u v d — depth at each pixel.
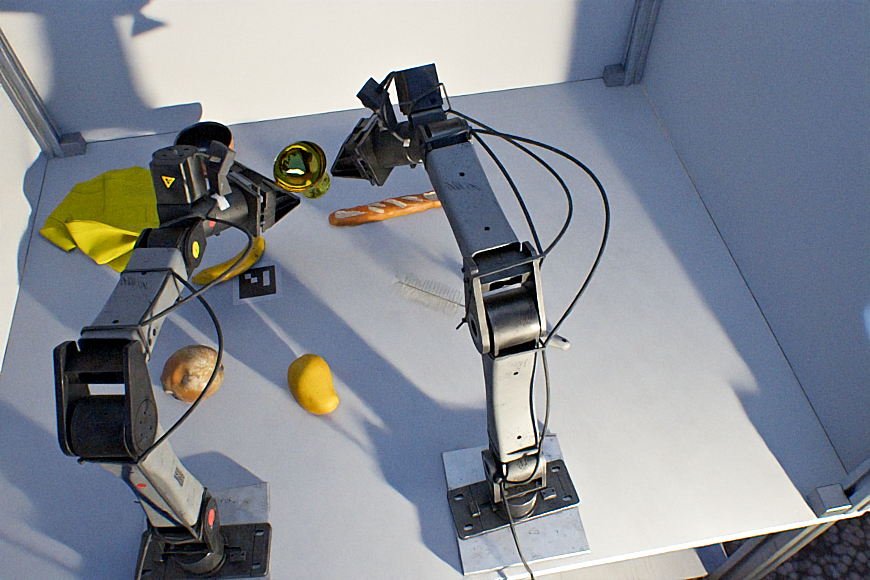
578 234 1.412
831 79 1.014
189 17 1.404
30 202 1.460
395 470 1.132
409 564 1.046
